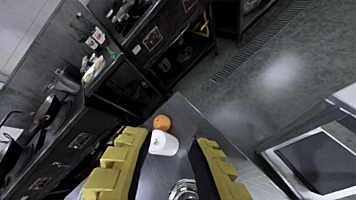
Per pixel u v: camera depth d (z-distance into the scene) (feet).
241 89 3.771
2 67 3.486
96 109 3.099
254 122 3.247
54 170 3.852
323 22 3.275
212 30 3.909
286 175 2.236
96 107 3.142
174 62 5.000
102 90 4.212
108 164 0.174
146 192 0.928
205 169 0.212
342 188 1.684
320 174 1.832
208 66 4.824
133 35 2.758
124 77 5.547
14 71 3.255
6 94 3.512
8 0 2.816
